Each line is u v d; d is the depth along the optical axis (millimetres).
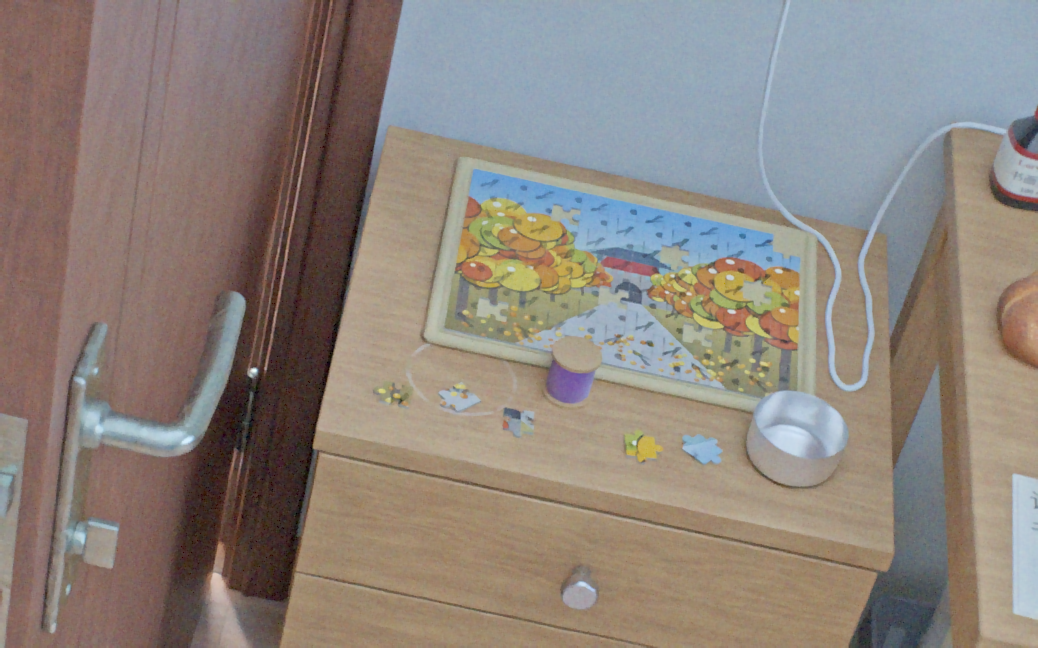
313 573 2014
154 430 1322
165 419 1783
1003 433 1863
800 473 1954
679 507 1930
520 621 2026
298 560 2007
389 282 2061
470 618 2029
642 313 2082
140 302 1487
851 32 2140
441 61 2199
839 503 1967
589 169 2229
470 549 1980
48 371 1228
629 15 2151
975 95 2168
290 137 2324
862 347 2117
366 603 2030
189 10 1396
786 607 1986
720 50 2164
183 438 1325
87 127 1148
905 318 2245
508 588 2003
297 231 2316
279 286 2376
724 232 2187
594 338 2047
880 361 2108
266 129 2019
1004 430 1866
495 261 2096
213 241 1817
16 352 1223
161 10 1290
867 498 1978
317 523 1979
